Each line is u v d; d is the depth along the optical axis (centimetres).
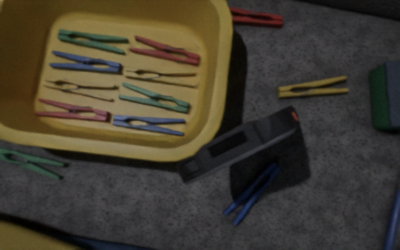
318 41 34.4
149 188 32.2
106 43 33.9
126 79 33.4
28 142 25.9
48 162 31.5
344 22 34.7
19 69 30.6
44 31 33.5
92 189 32.2
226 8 27.5
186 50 33.8
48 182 32.3
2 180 32.3
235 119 33.2
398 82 30.1
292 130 16.4
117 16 33.9
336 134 33.0
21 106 30.8
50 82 32.2
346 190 32.2
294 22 34.7
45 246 26.5
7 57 28.9
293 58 34.2
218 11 27.5
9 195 32.1
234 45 34.4
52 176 31.3
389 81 30.2
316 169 32.5
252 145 16.7
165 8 31.5
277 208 32.0
